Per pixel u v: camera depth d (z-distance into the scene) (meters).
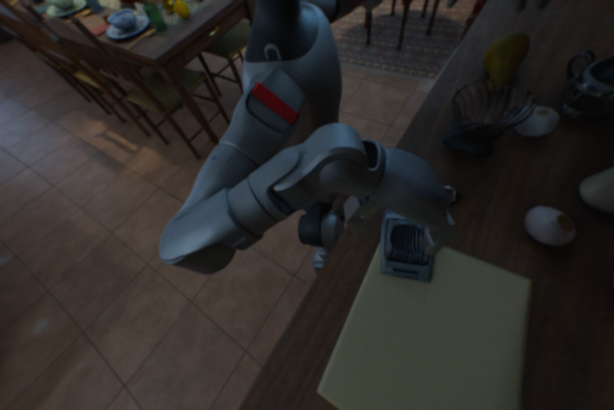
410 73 1.997
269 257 1.397
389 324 0.374
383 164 0.228
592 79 0.457
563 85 0.551
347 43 2.362
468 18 1.691
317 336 0.381
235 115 0.307
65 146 2.240
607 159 0.454
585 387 0.318
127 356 1.260
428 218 0.253
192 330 1.266
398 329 0.369
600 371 0.324
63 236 1.721
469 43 0.677
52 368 1.299
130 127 2.249
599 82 0.451
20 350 1.375
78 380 1.249
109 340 1.315
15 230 1.815
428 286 0.392
